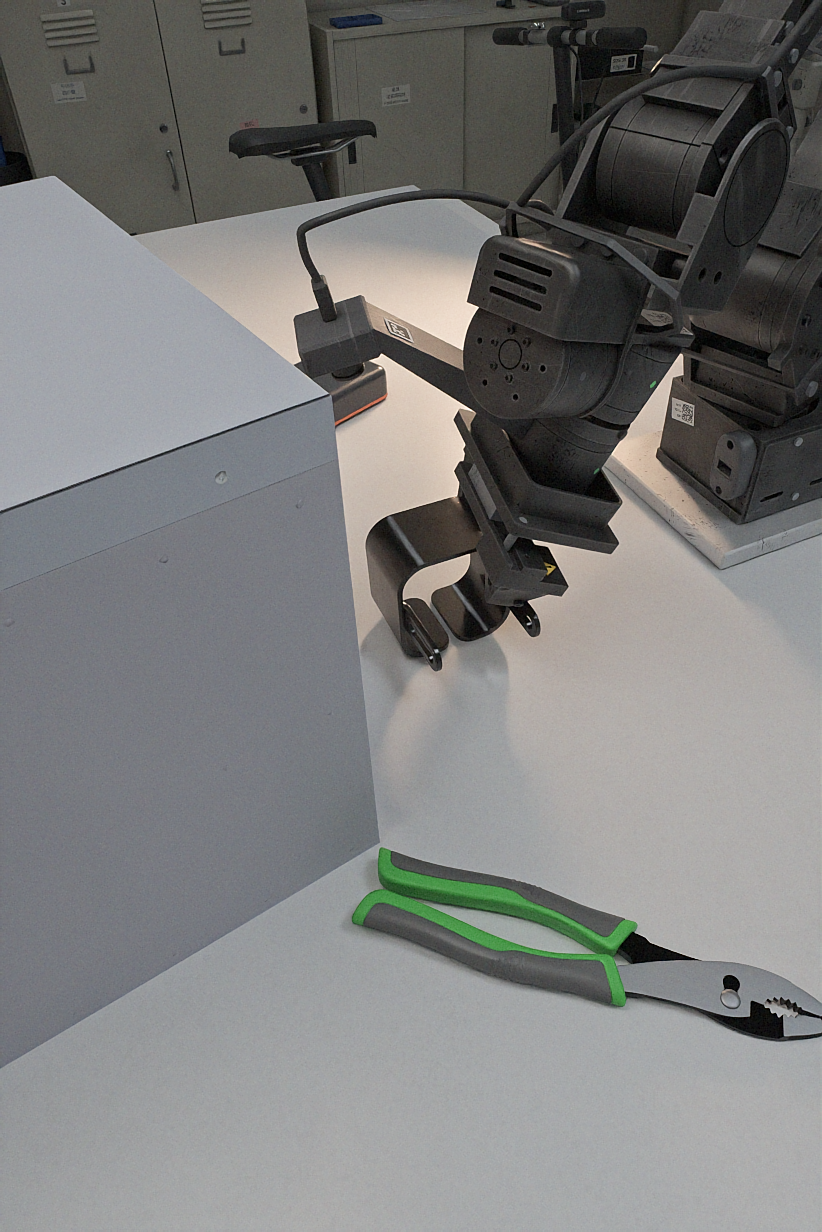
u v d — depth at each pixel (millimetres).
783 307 478
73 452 239
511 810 443
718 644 525
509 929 396
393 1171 326
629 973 371
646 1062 352
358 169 2891
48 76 2350
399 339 396
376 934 396
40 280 331
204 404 256
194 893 365
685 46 373
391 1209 317
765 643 524
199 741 312
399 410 739
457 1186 322
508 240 360
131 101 2466
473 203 3142
